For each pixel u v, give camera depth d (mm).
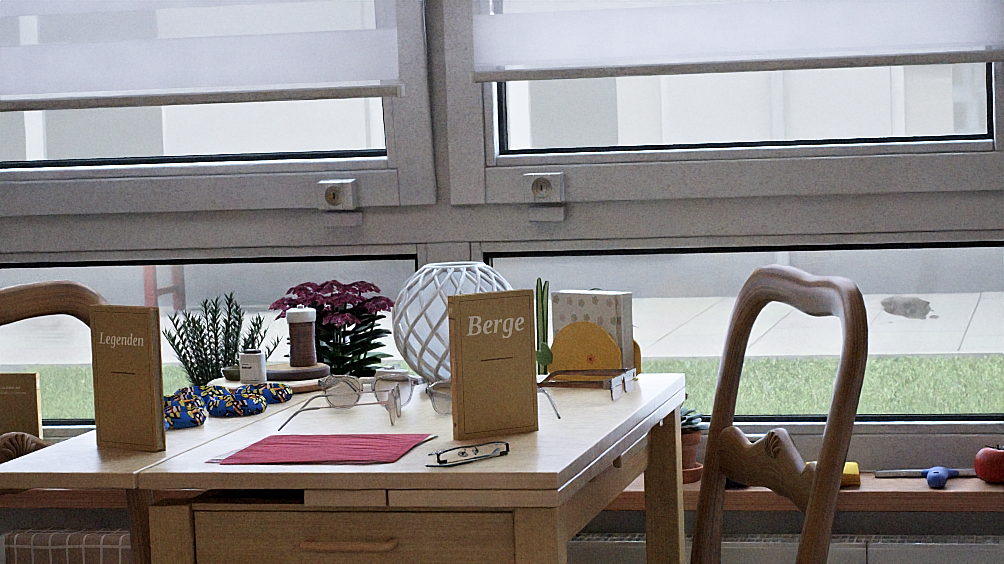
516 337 2965
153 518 2791
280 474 2736
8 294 3474
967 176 3671
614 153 3803
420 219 3901
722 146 3791
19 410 4020
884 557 3549
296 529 2762
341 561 2752
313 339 3553
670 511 3490
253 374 3491
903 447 3748
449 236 3892
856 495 3591
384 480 2708
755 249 3803
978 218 3692
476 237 3882
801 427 3790
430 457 2803
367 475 2712
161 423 2938
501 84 3867
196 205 3968
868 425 3764
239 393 3368
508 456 2787
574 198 3818
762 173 3744
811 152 3729
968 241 3724
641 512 3733
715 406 3368
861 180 3709
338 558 2753
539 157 3832
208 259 4021
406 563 2734
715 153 3765
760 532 3691
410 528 2729
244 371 3497
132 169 3987
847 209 3738
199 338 3860
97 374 2992
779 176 3738
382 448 2860
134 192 3988
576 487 2757
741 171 3752
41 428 4021
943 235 3712
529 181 3802
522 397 2974
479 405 2942
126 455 2915
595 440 2887
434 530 2723
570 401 3260
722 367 3370
